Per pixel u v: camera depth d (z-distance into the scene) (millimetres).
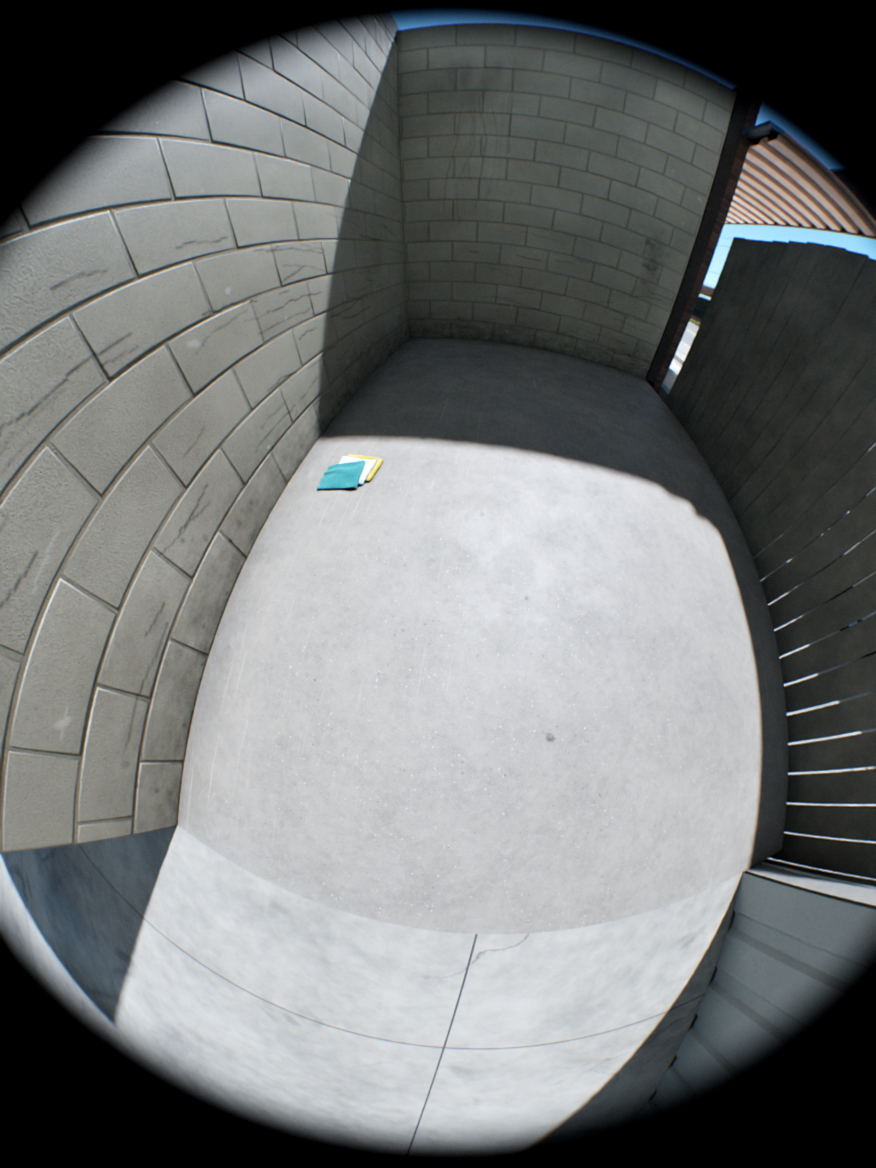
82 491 269
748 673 741
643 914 369
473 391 1549
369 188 605
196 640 718
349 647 823
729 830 457
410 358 1865
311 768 648
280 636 830
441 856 544
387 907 450
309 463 1218
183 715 628
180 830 460
